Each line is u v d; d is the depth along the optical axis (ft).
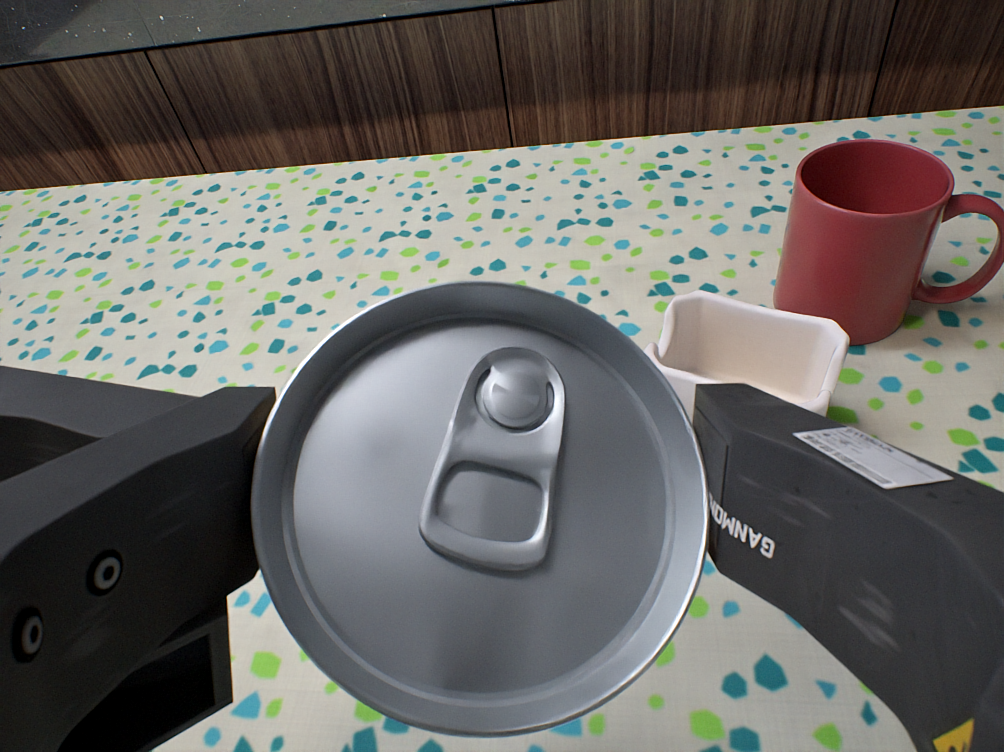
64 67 2.600
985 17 2.220
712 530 0.365
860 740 0.924
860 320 1.349
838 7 2.234
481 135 2.665
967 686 0.219
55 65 2.597
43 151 2.879
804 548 0.311
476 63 2.462
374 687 0.318
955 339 1.378
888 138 1.906
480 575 0.353
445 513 0.363
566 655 0.343
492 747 0.981
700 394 0.387
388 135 2.697
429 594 0.346
